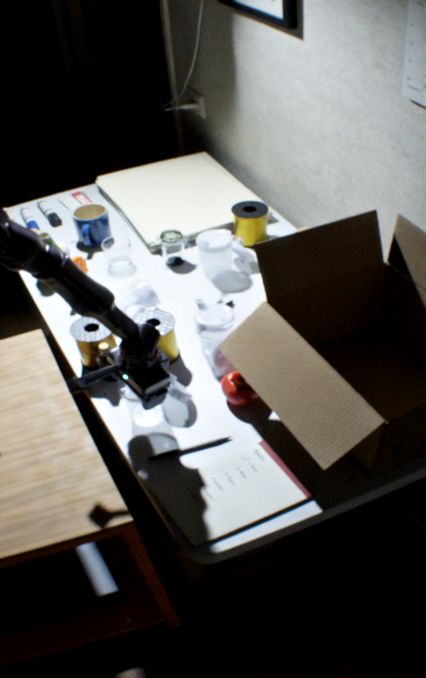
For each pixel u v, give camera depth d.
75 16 2.592
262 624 1.636
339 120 1.318
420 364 1.324
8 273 2.746
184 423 1.254
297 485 1.135
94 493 1.118
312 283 1.231
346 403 1.047
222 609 1.625
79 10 2.577
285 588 1.713
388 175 1.264
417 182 1.195
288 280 1.208
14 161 3.453
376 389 1.285
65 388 1.293
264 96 1.538
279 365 1.145
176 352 1.362
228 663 1.555
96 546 1.574
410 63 1.029
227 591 1.578
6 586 1.492
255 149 1.714
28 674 1.534
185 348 1.394
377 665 1.521
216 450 1.206
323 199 1.530
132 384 1.107
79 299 0.933
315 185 1.532
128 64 2.923
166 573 1.764
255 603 1.685
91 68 2.806
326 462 1.036
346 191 1.427
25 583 1.499
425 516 1.751
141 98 3.134
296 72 1.365
